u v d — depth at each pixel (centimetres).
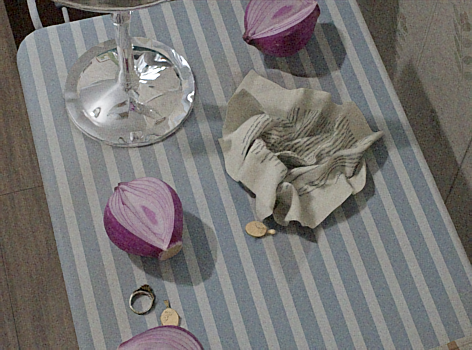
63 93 99.8
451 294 90.0
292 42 97.8
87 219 92.9
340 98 100.2
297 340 87.5
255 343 87.3
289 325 88.2
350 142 97.3
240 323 88.2
